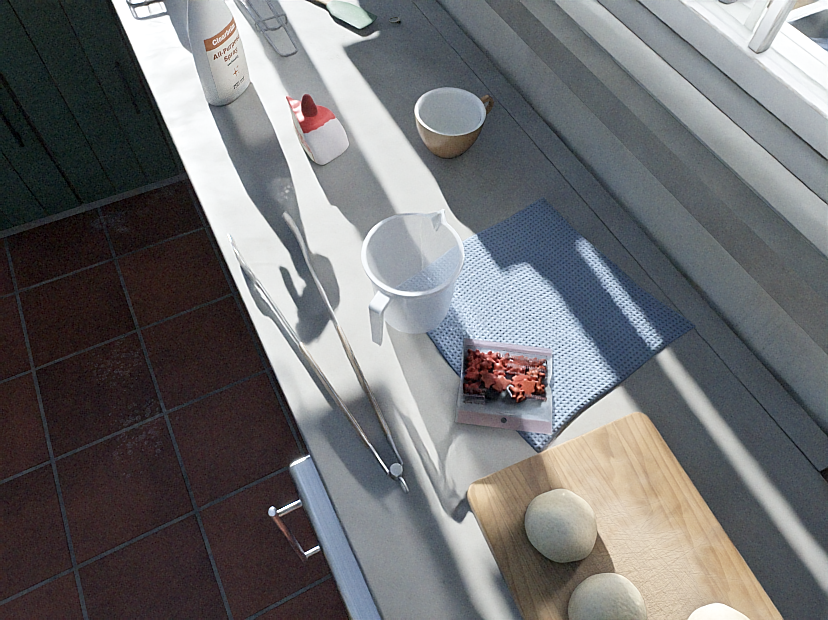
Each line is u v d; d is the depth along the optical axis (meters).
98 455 1.638
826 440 0.767
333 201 0.952
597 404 0.783
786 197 0.739
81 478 1.605
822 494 0.730
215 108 1.056
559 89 1.015
